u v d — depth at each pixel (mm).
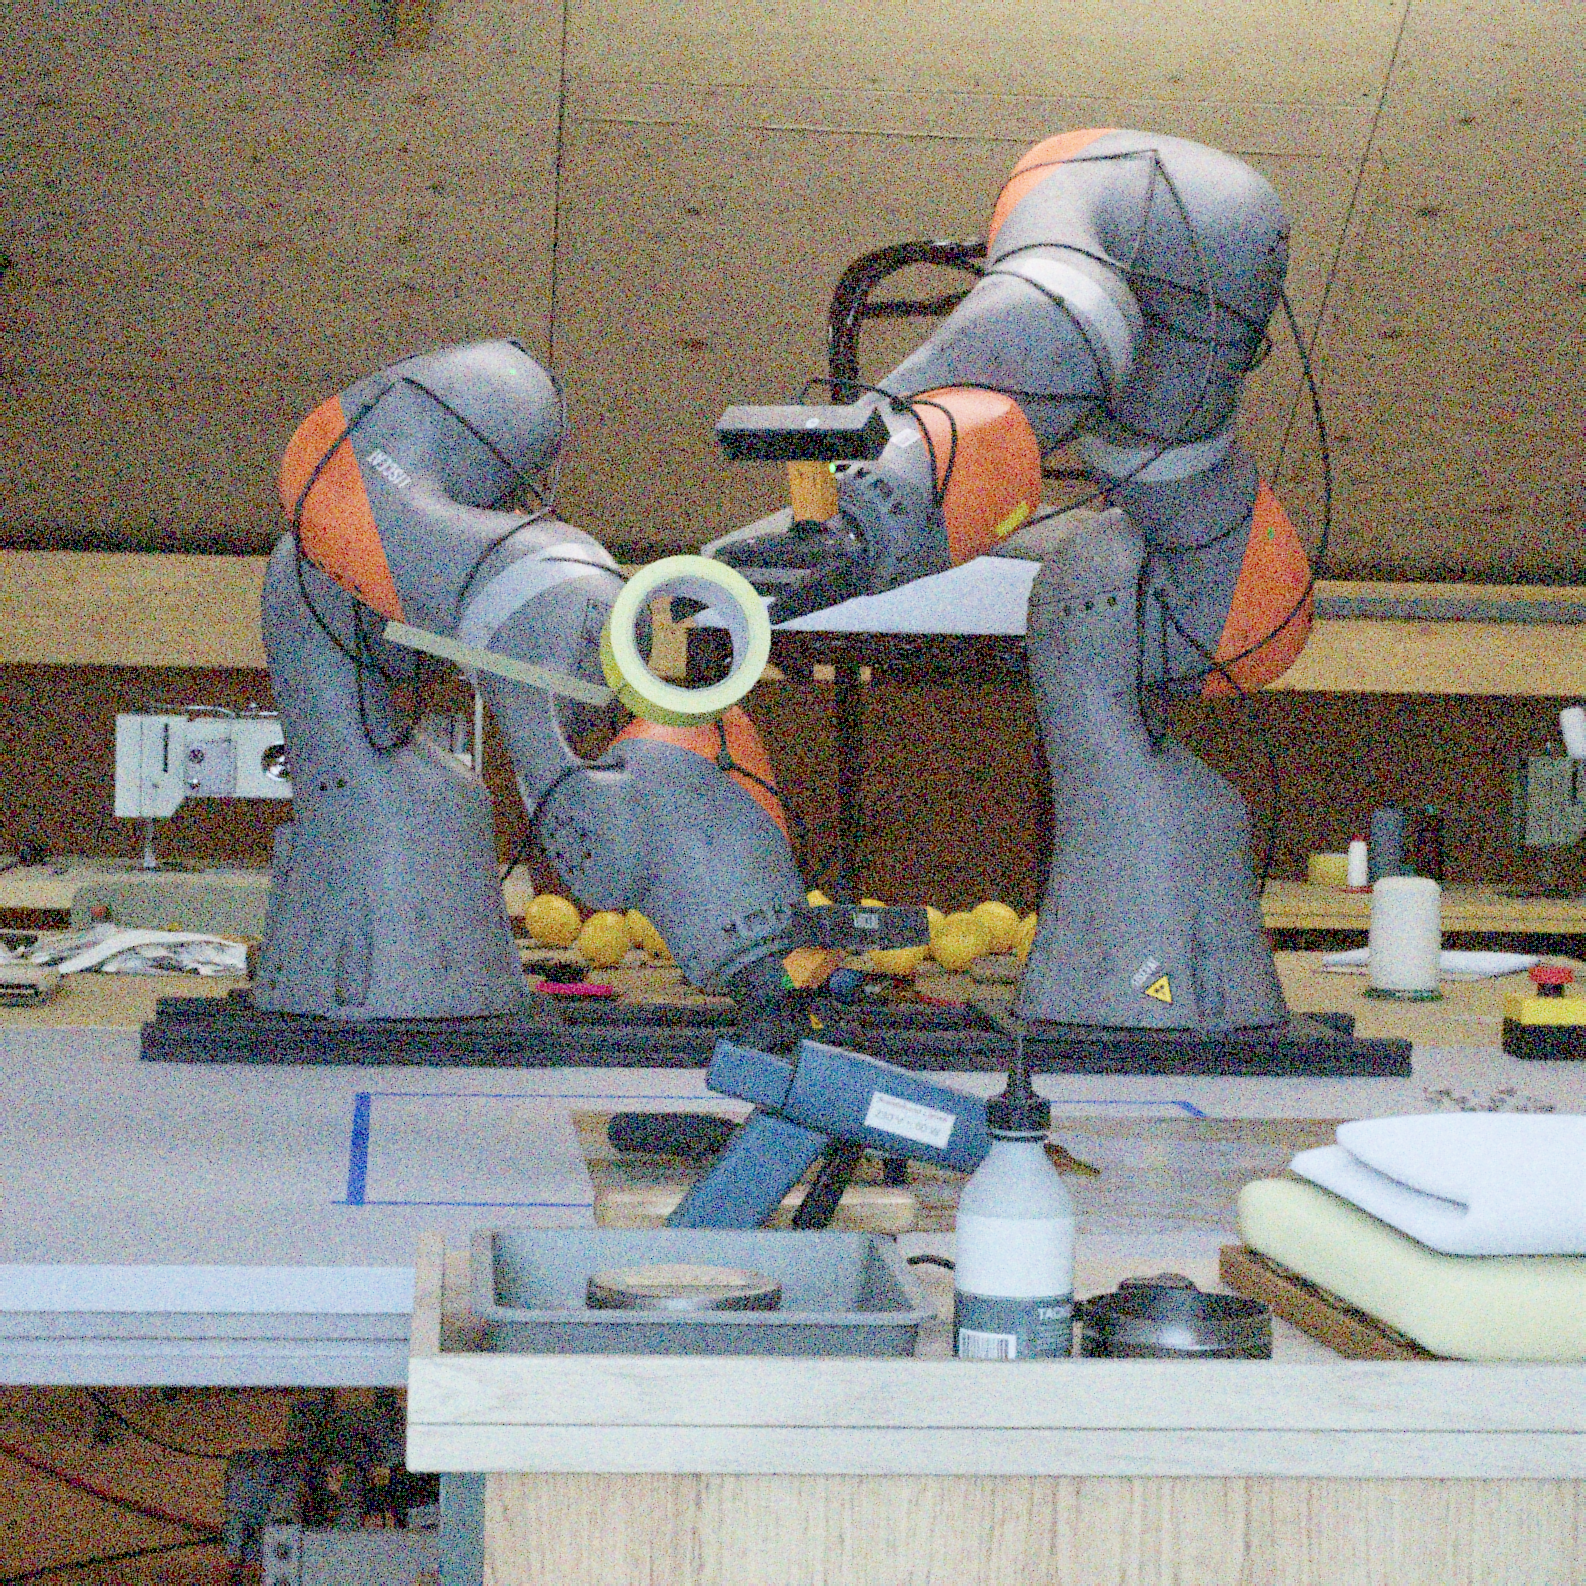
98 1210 2564
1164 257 3169
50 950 4721
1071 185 3173
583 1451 1831
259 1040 3371
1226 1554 1862
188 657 6905
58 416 6646
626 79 6029
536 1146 2906
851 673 4987
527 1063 3391
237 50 5957
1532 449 6820
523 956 4961
